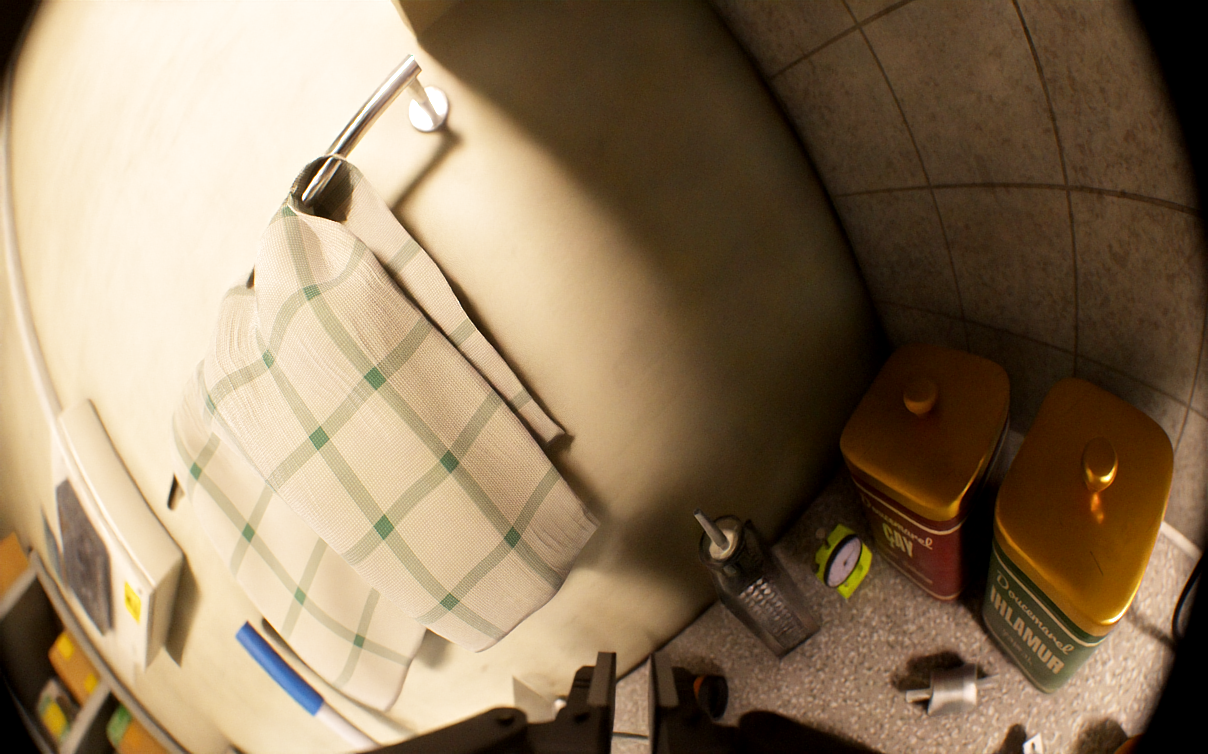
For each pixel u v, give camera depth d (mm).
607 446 291
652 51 227
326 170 161
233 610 275
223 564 262
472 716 72
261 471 154
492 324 257
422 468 176
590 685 100
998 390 125
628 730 290
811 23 159
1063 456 75
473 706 345
